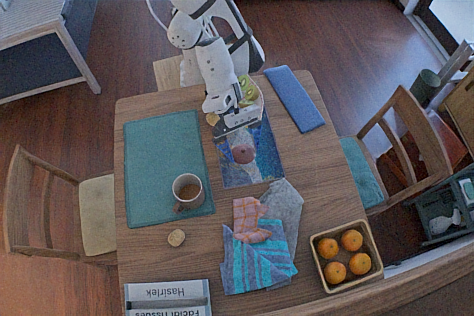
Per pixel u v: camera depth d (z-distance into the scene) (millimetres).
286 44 2089
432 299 117
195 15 640
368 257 681
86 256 998
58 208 1524
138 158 877
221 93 700
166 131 920
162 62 1251
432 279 109
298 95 968
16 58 1823
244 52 736
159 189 830
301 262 727
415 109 897
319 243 718
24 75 1727
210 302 685
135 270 723
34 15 1317
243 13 2276
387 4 2398
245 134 910
